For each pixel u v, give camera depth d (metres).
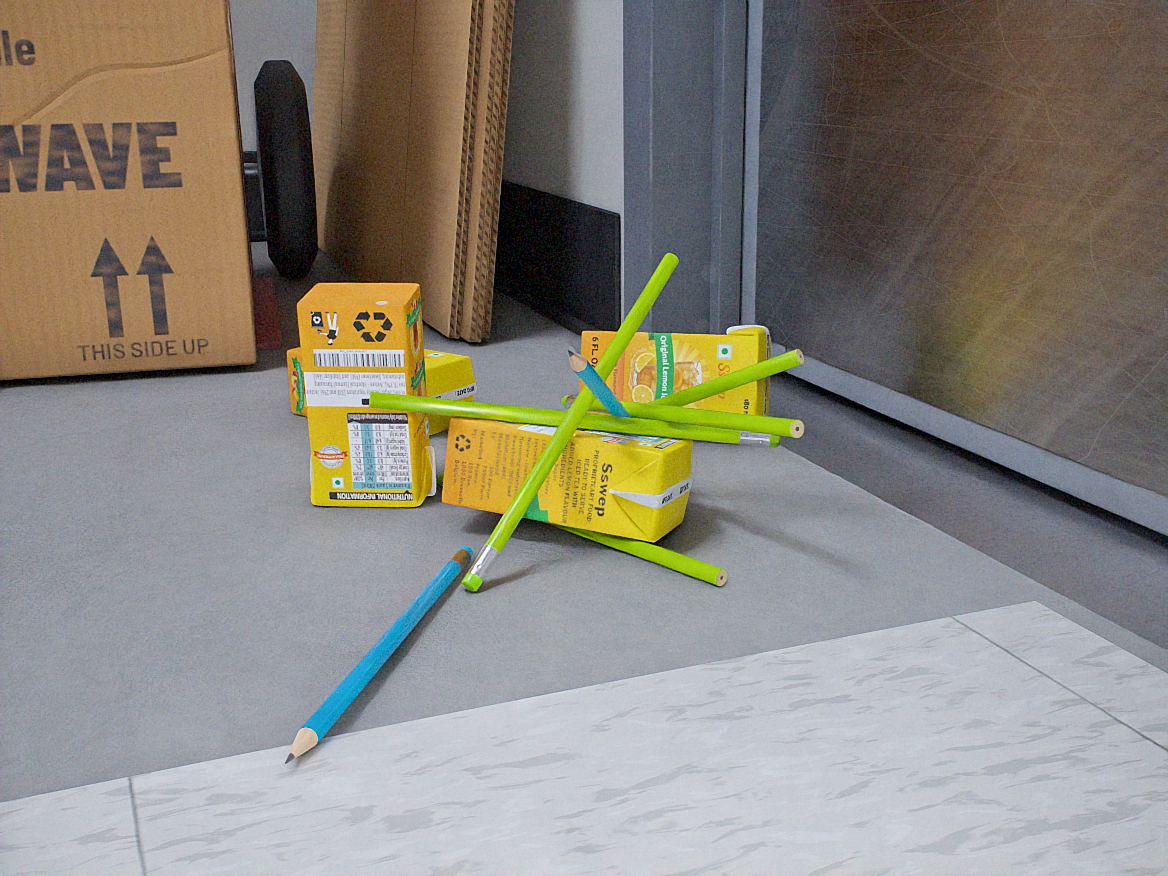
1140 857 0.377
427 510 0.666
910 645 0.507
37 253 0.890
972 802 0.404
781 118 0.840
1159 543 0.598
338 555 0.610
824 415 0.803
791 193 0.839
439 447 0.768
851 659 0.496
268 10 1.496
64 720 0.467
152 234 0.903
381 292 0.652
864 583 0.572
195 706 0.475
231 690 0.486
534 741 0.442
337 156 1.376
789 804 0.404
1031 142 0.633
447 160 1.021
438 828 0.394
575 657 0.507
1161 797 0.406
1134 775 0.418
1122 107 0.579
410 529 0.641
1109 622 0.532
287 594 0.568
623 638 0.523
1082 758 0.428
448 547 0.618
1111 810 0.400
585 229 1.022
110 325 0.914
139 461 0.750
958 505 0.655
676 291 0.912
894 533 0.628
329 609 0.553
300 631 0.533
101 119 0.876
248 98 1.512
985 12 0.653
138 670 0.502
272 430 0.806
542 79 1.081
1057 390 0.636
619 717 0.456
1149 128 0.566
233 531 0.642
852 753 0.432
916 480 0.691
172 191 0.899
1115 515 0.633
